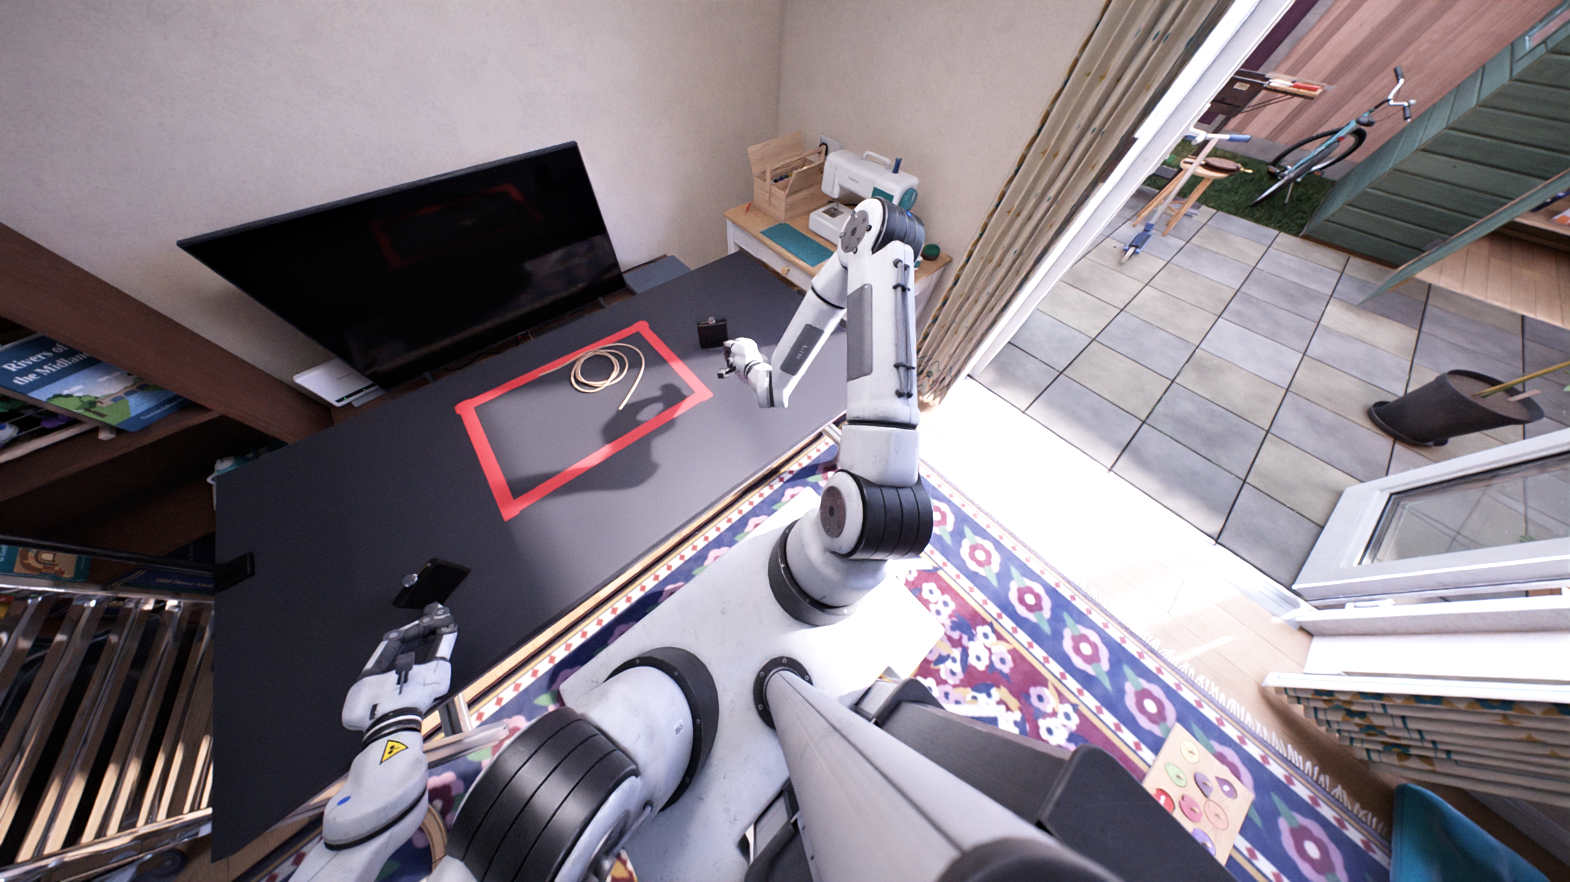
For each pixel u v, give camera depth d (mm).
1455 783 1018
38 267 781
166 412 949
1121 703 1253
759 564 610
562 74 1193
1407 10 2994
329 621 731
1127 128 907
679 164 1633
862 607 576
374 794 413
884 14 1235
